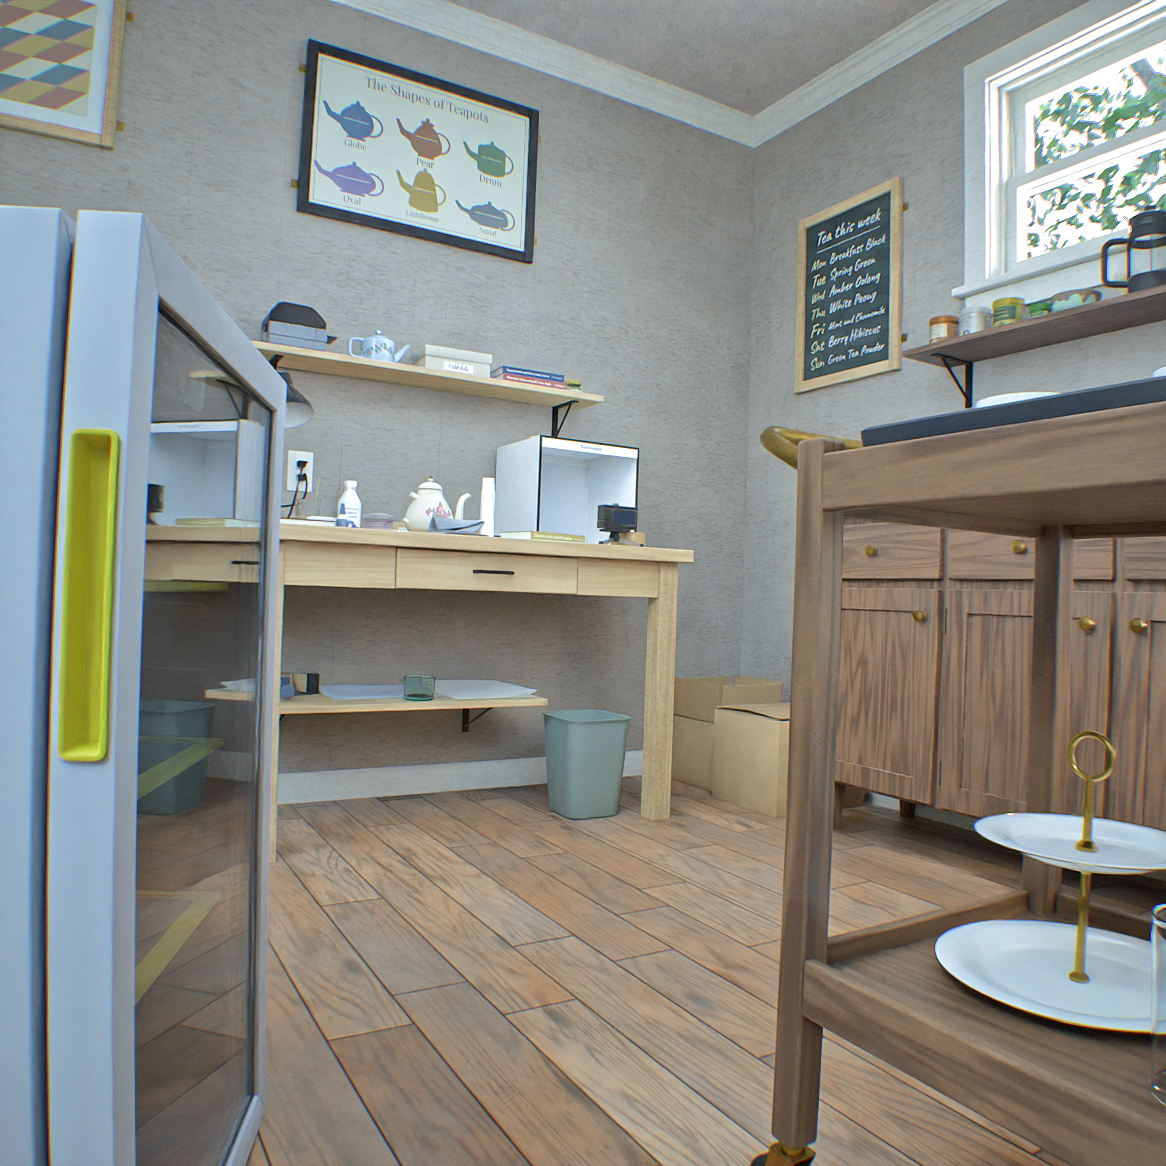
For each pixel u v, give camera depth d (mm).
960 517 966
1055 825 898
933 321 2538
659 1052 1219
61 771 538
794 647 854
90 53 2266
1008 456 664
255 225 2504
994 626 2008
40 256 539
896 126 2826
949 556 2111
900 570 2235
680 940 1634
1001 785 1975
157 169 2369
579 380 2909
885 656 2276
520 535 2406
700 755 2985
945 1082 685
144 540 583
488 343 2873
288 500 2561
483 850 2170
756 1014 1342
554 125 2987
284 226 2545
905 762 2208
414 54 2734
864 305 2914
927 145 2719
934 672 2135
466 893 1853
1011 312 2334
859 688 2347
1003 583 2006
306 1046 1194
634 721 3165
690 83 3152
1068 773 1840
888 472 763
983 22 2544
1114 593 1779
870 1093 1121
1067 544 1036
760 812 2648
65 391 541
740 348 3398
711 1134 1026
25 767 535
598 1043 1239
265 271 2520
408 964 1483
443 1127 1022
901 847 2306
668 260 3227
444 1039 1233
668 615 2538
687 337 3271
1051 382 2350
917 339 2740
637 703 3171
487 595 2878
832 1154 989
